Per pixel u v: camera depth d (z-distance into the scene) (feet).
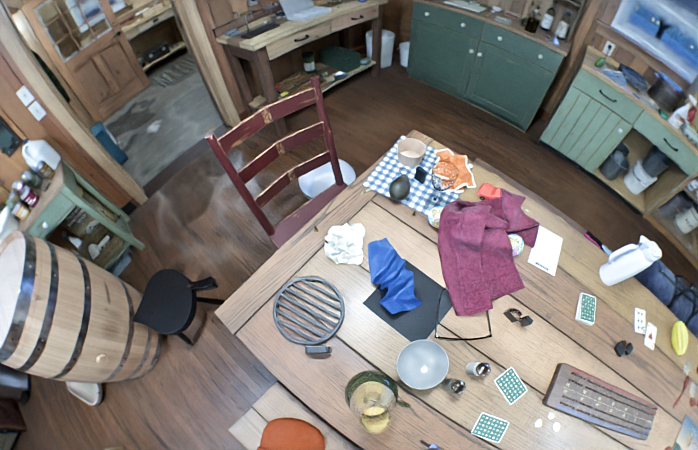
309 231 2.524
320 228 2.539
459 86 7.020
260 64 4.749
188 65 9.695
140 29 7.635
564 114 5.297
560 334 1.968
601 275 2.182
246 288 2.249
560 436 1.499
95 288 2.773
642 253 1.664
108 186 4.719
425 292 2.213
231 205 5.681
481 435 1.605
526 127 6.501
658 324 1.858
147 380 3.738
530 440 1.528
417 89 7.771
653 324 1.870
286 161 6.275
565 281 2.216
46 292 1.861
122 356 2.985
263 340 2.029
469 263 2.302
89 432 2.873
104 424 3.072
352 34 7.944
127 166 6.542
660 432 1.221
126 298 3.454
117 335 2.930
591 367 1.773
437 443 1.603
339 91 7.717
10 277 1.620
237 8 4.599
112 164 4.506
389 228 2.531
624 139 5.502
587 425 1.499
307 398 1.806
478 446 1.560
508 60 5.438
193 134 7.009
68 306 2.152
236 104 6.549
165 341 4.167
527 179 5.986
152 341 3.812
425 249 2.421
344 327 2.094
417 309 2.144
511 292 2.182
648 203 5.068
